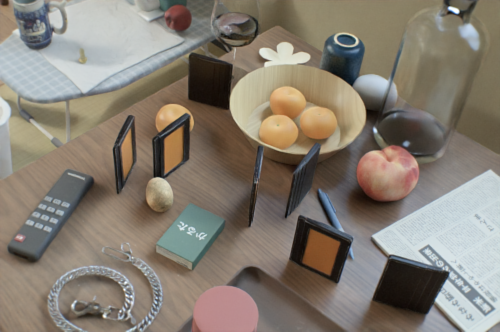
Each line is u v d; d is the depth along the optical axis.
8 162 1.386
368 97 1.145
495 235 0.990
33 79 1.461
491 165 1.107
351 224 0.993
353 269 0.934
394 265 0.833
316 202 1.019
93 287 0.880
